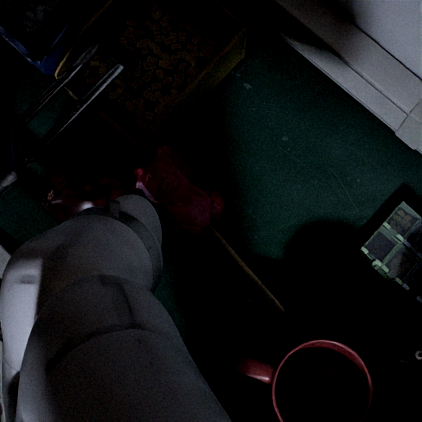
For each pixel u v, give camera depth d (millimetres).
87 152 767
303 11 786
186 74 842
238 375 785
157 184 808
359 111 879
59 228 557
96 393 380
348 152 868
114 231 572
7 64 838
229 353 808
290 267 834
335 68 812
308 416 801
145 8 851
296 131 865
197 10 853
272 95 870
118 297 455
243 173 848
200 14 856
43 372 425
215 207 809
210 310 814
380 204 860
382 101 800
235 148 852
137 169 818
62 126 691
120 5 814
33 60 809
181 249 823
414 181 871
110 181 759
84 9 790
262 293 824
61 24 833
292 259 836
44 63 804
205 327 810
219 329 811
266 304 823
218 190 840
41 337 445
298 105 871
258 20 885
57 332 437
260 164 852
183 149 844
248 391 803
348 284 838
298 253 838
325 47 789
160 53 841
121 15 833
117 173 767
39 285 515
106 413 364
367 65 783
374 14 754
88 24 786
